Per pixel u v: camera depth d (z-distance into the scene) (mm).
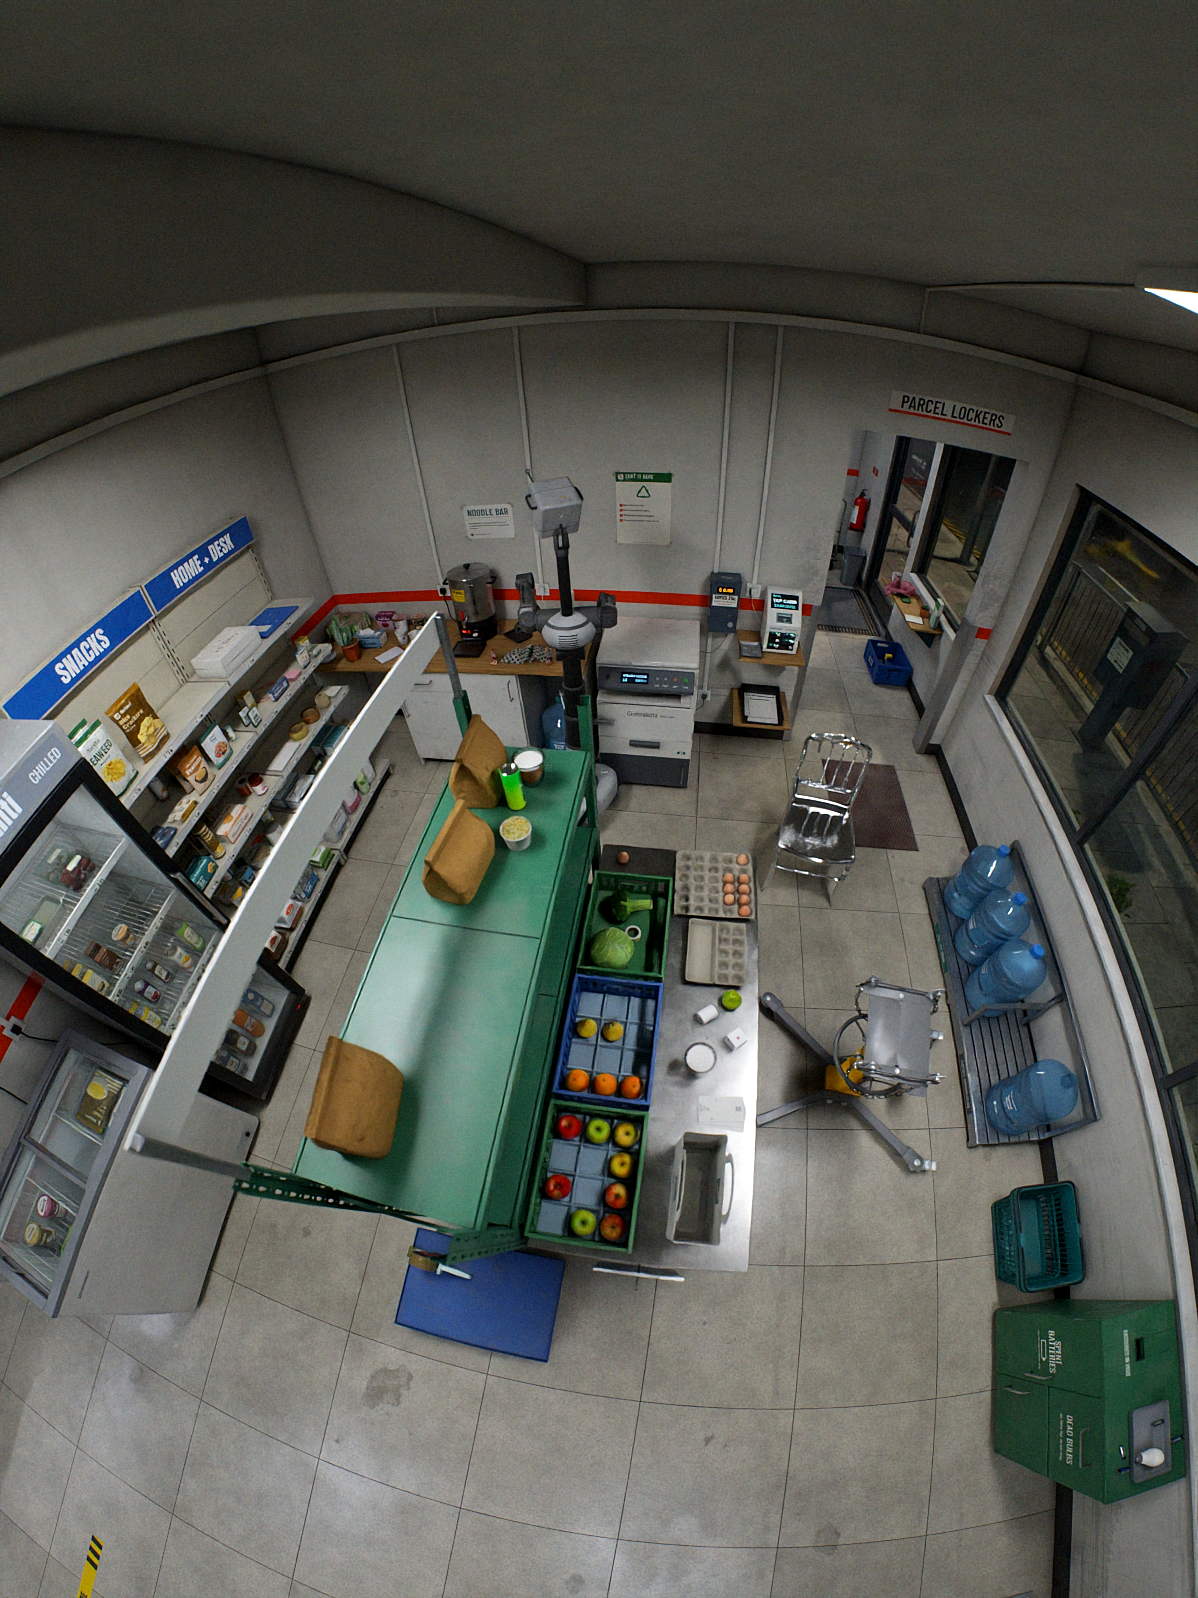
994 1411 1130
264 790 2566
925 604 3883
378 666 3141
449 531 3021
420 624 3331
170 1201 1497
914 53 197
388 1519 989
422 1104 1071
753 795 3491
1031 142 282
